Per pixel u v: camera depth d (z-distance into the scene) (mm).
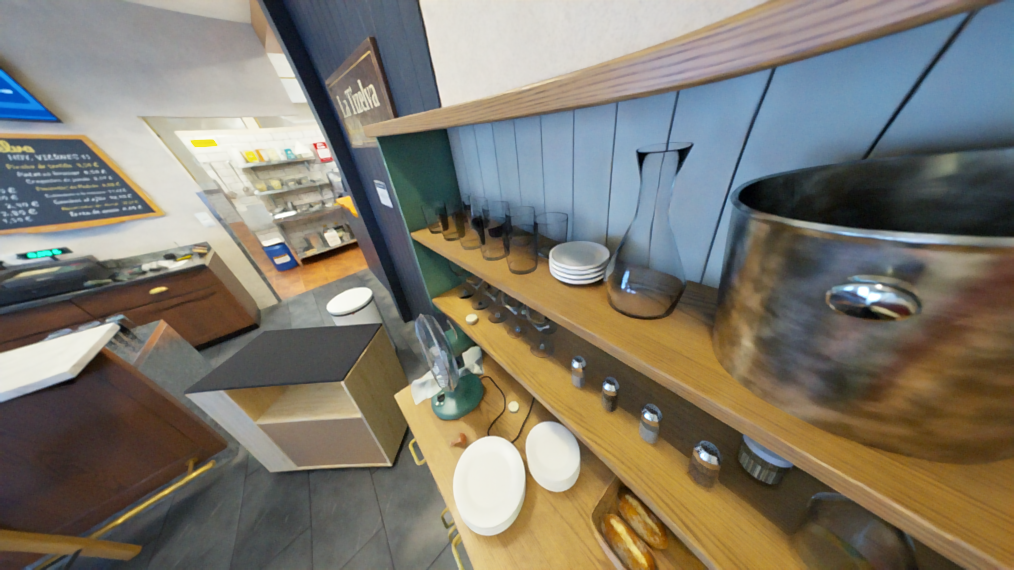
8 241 2800
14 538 1457
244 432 1650
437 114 463
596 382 667
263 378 1468
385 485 1717
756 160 377
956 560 237
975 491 251
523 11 596
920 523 239
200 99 3033
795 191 323
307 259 5224
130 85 2832
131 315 2814
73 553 1576
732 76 184
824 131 335
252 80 3179
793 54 165
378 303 3512
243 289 3560
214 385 1488
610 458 530
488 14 668
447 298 1081
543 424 901
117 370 1602
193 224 3244
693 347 371
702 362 350
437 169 942
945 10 141
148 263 2969
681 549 697
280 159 4720
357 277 4259
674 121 424
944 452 254
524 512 780
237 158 4288
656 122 441
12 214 2758
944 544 236
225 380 1505
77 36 2682
